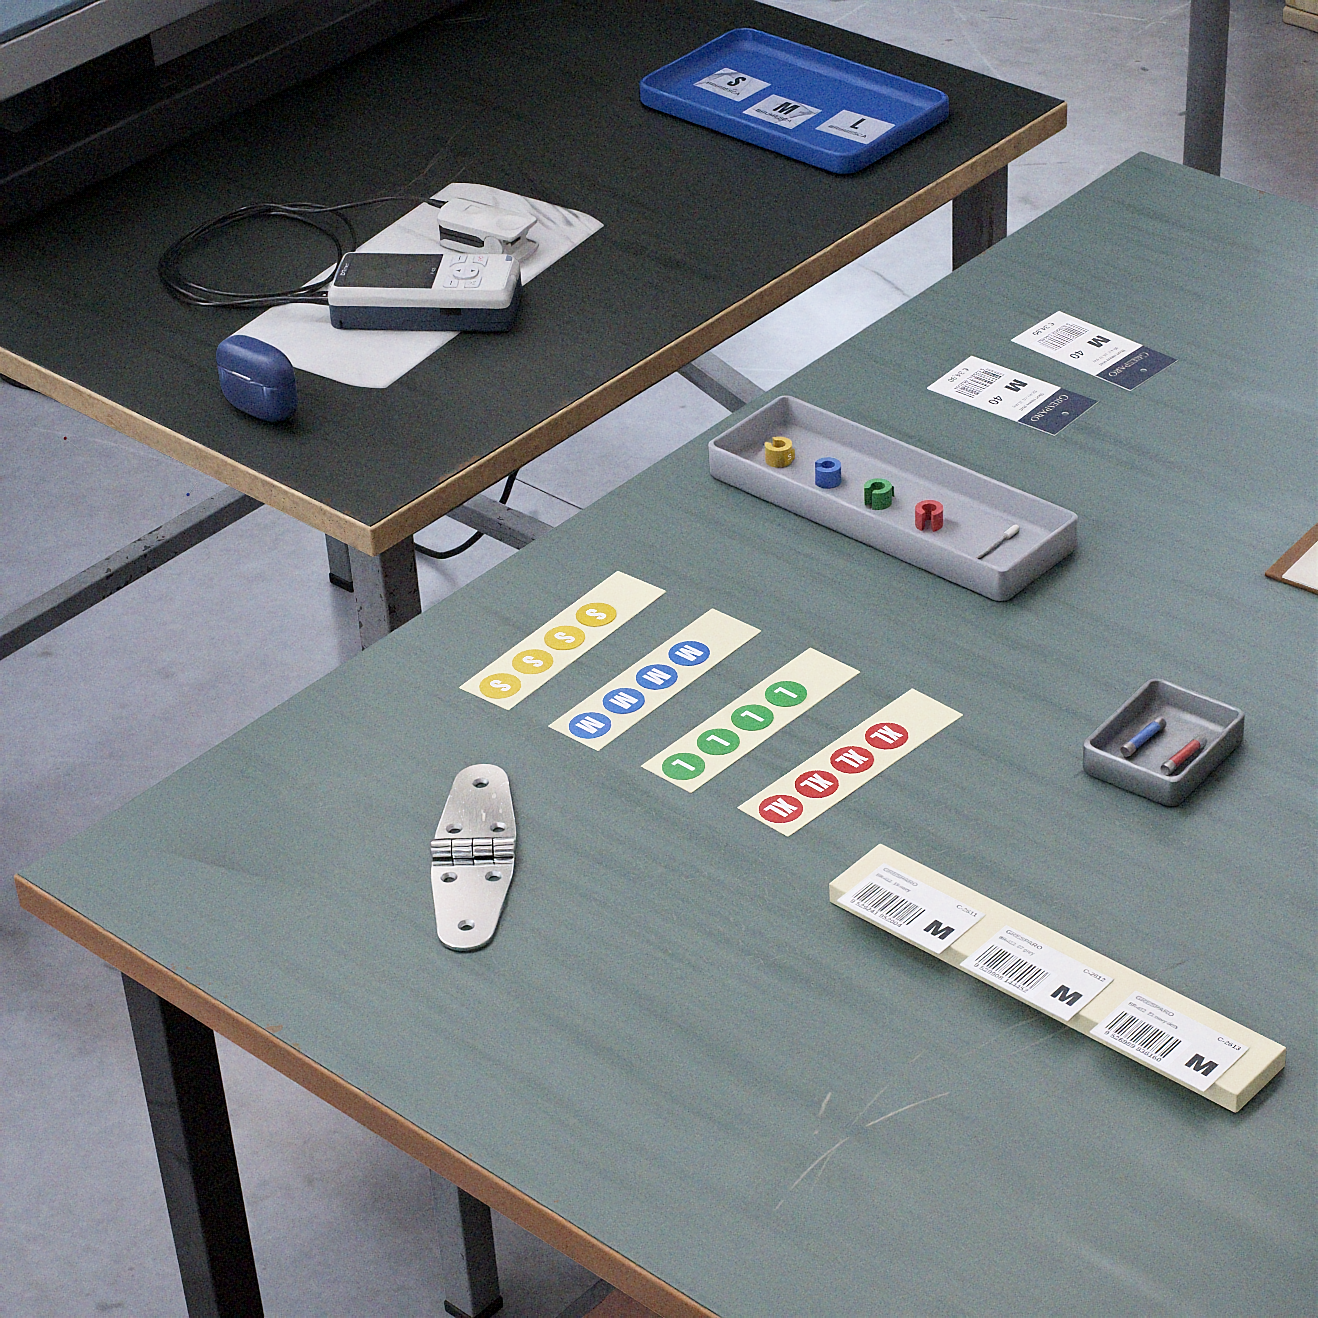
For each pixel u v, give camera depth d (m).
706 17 2.465
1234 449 1.824
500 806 1.590
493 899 1.532
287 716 1.665
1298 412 1.852
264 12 2.514
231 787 1.618
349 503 1.936
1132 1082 1.414
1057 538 1.728
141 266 2.190
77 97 2.286
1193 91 2.684
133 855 1.578
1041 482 1.807
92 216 2.253
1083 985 1.448
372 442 1.991
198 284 2.165
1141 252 2.013
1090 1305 1.311
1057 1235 1.343
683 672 1.677
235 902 1.545
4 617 2.862
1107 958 1.463
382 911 1.534
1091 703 1.638
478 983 1.489
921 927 1.485
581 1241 1.361
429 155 2.302
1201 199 2.065
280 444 1.995
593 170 2.270
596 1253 1.357
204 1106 1.655
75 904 1.550
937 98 2.307
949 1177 1.373
